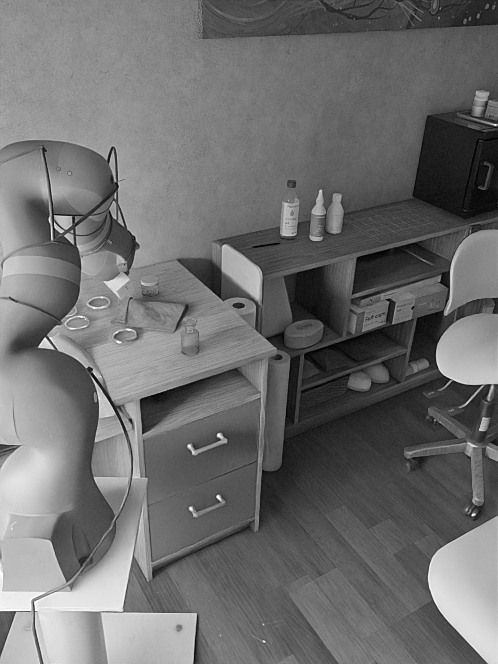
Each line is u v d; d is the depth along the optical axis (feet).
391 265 8.356
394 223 8.069
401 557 6.856
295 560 6.771
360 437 8.491
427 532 7.161
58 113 5.897
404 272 8.189
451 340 7.224
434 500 7.576
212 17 6.111
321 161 7.806
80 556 4.063
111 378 5.272
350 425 8.696
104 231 4.572
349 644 5.993
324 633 6.077
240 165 7.212
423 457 8.205
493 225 8.581
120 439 5.977
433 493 7.672
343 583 6.552
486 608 3.944
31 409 3.377
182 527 6.370
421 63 7.914
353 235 7.715
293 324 7.732
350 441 8.416
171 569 6.622
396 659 5.888
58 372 3.471
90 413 3.592
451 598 4.051
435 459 8.181
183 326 6.018
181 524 6.339
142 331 5.916
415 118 8.298
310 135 7.533
